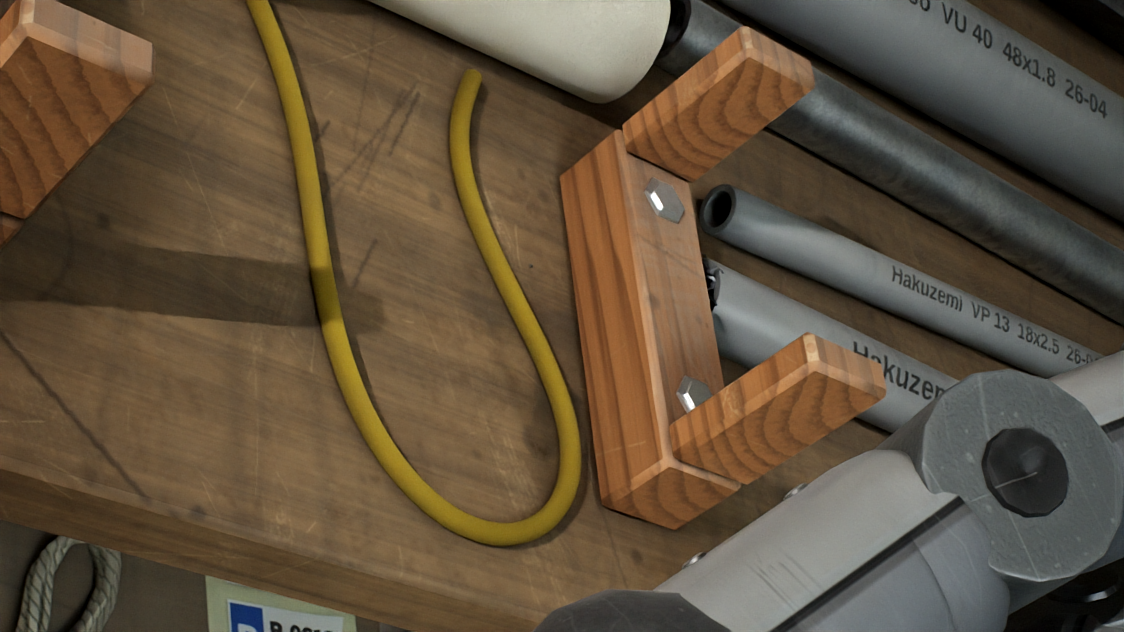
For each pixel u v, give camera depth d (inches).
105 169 19.14
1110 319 32.83
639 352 21.74
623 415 21.61
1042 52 31.70
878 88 30.84
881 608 5.35
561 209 23.88
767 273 26.29
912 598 5.40
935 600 5.44
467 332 21.54
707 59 22.43
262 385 19.08
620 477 21.32
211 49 21.09
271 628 51.05
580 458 21.37
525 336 22.00
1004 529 5.59
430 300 21.39
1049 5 38.07
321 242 20.35
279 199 20.60
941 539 5.49
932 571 5.47
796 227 26.00
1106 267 31.45
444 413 20.62
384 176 21.95
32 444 16.91
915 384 25.41
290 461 18.82
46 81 15.07
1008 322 28.69
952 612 5.50
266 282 19.84
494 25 23.17
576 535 21.04
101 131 15.61
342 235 20.97
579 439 21.53
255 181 20.49
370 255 21.11
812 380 19.72
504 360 21.72
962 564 5.49
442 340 21.19
